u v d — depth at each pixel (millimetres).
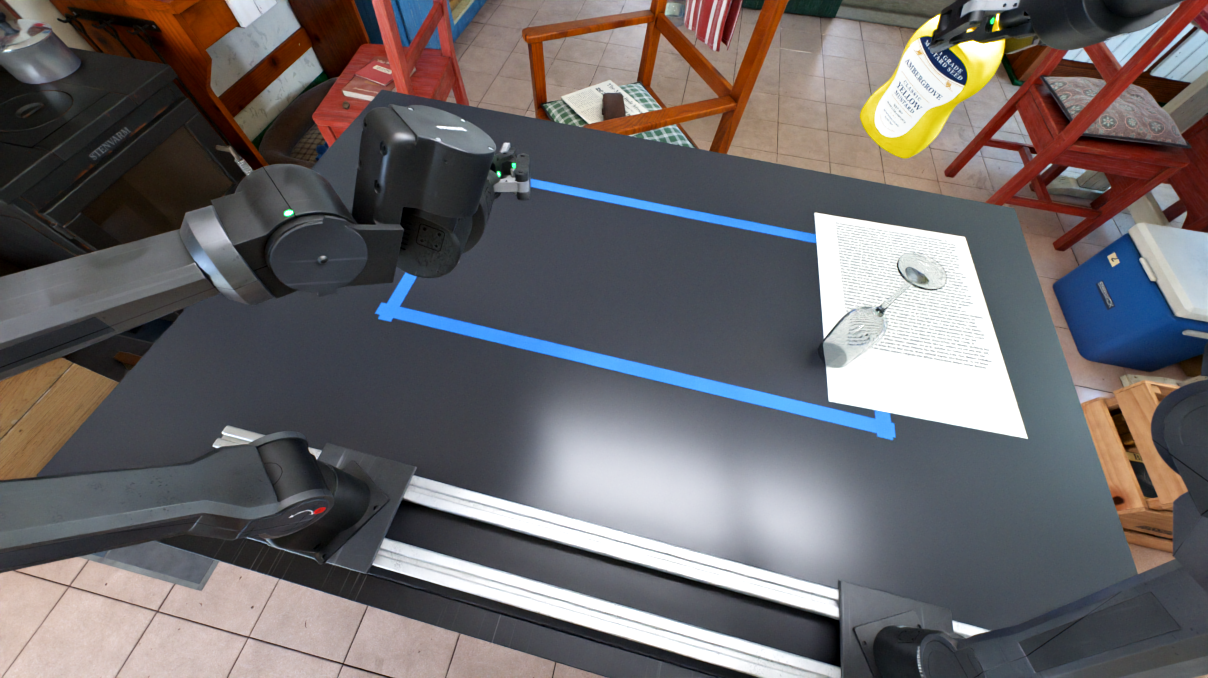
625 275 773
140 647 1074
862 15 2908
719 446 623
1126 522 1151
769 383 677
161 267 217
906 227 861
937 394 678
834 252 819
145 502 316
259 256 235
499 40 2569
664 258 796
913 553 562
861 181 925
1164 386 1098
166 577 1145
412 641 1101
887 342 722
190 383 640
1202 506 219
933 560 559
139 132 1078
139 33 1267
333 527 492
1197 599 230
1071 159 1566
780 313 745
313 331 692
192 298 227
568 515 569
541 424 629
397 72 1269
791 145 2175
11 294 197
